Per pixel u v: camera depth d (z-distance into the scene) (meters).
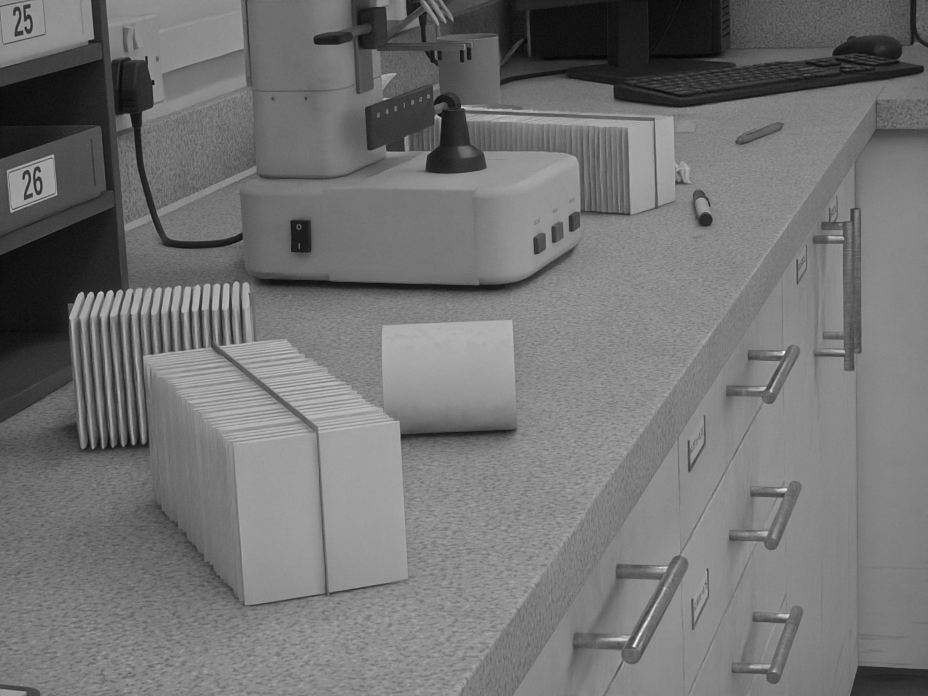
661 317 1.706
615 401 1.470
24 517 1.279
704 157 2.472
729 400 1.939
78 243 1.671
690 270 1.874
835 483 2.780
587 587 1.394
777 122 2.645
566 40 3.487
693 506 1.769
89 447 1.419
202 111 2.375
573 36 3.483
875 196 2.947
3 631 1.097
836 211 2.735
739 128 2.681
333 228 1.850
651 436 1.428
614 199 2.147
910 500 3.029
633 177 2.133
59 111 1.650
